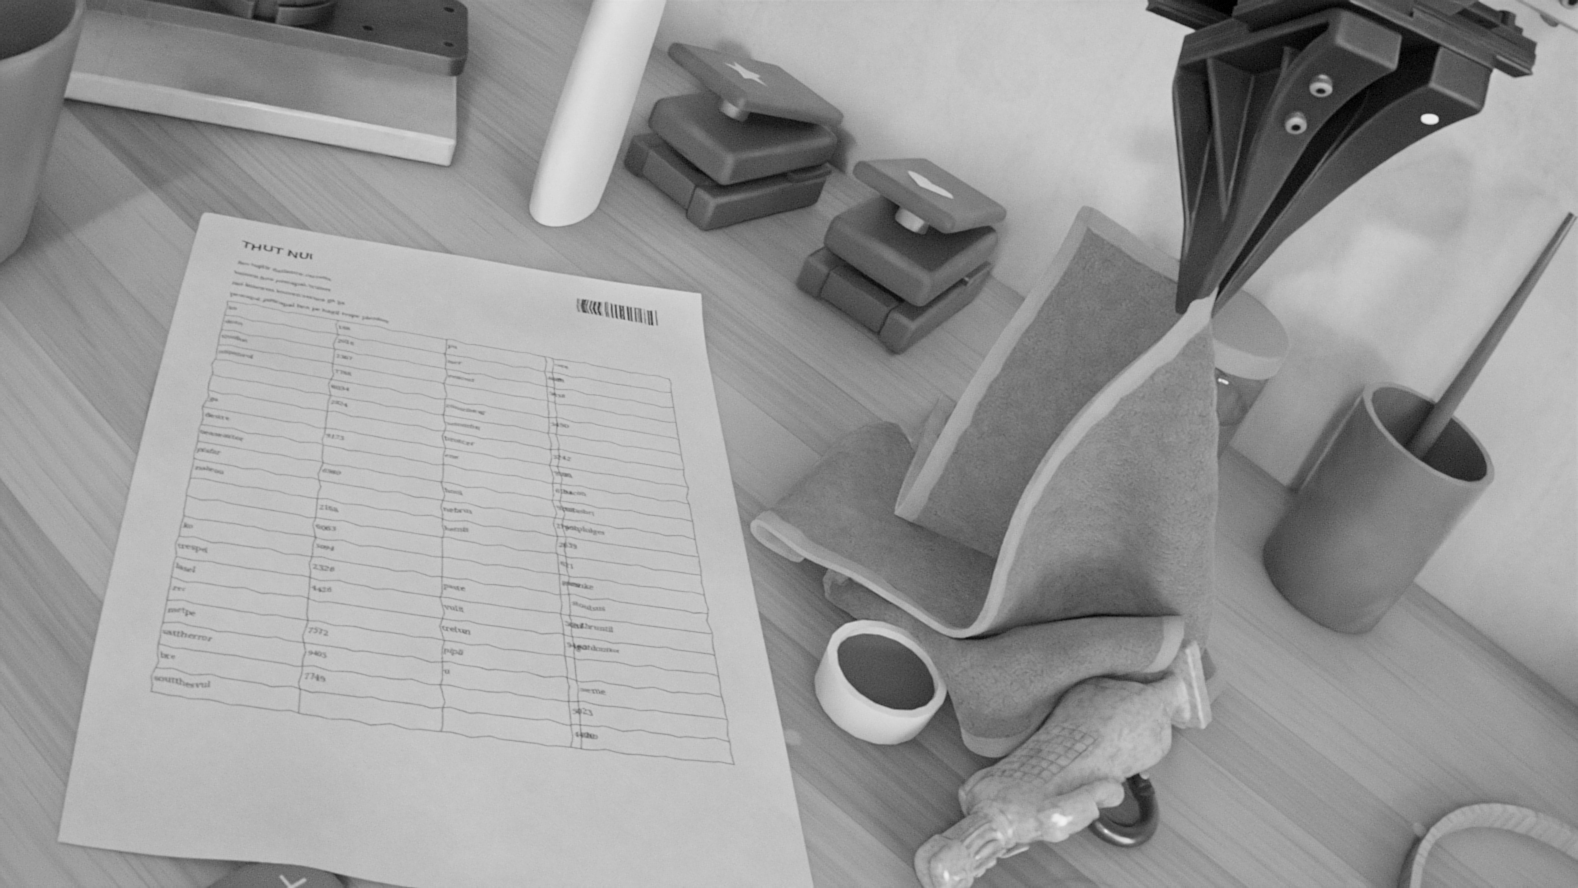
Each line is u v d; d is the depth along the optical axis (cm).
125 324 50.3
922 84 74.4
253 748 38.8
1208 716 48.4
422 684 42.7
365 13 69.6
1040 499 47.9
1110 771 45.0
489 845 39.1
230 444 47.5
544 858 39.4
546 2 83.4
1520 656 64.3
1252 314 61.7
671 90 79.5
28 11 49.9
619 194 68.9
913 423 62.3
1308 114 39.0
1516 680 62.8
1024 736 47.6
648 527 51.5
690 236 68.0
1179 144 45.3
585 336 59.0
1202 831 48.7
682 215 69.3
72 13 47.5
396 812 38.9
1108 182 70.1
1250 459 70.1
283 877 35.7
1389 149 39.6
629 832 41.1
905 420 62.2
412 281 58.0
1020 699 46.7
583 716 43.9
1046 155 71.6
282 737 39.4
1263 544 64.3
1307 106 38.8
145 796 36.3
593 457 53.4
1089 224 48.5
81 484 43.8
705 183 68.8
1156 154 68.2
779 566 52.4
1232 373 59.3
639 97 77.6
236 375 50.2
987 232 69.6
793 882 41.6
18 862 33.3
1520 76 37.9
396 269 58.3
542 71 76.3
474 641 44.7
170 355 49.8
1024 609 50.2
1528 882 51.9
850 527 52.9
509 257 61.8
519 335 57.6
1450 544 65.0
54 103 47.3
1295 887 47.9
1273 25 39.6
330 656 42.2
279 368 51.2
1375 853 50.5
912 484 56.3
